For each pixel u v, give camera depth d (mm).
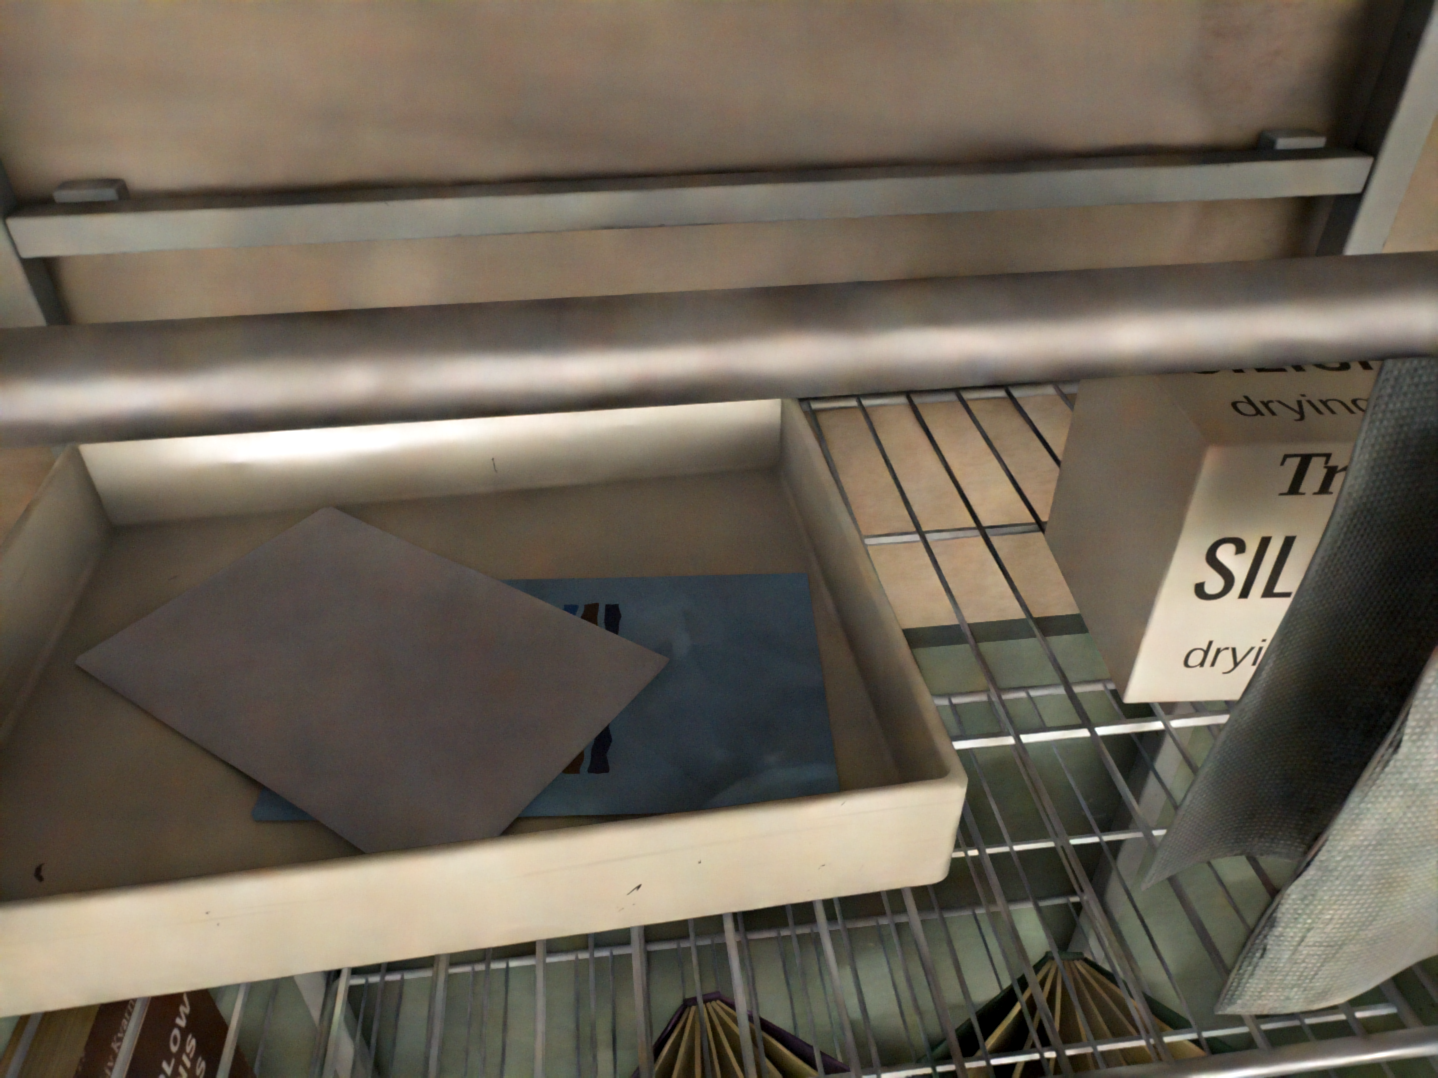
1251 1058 298
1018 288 127
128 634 434
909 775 360
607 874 312
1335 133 593
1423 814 174
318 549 481
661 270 592
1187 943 1121
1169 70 560
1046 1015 309
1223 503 352
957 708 848
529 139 541
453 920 313
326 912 302
